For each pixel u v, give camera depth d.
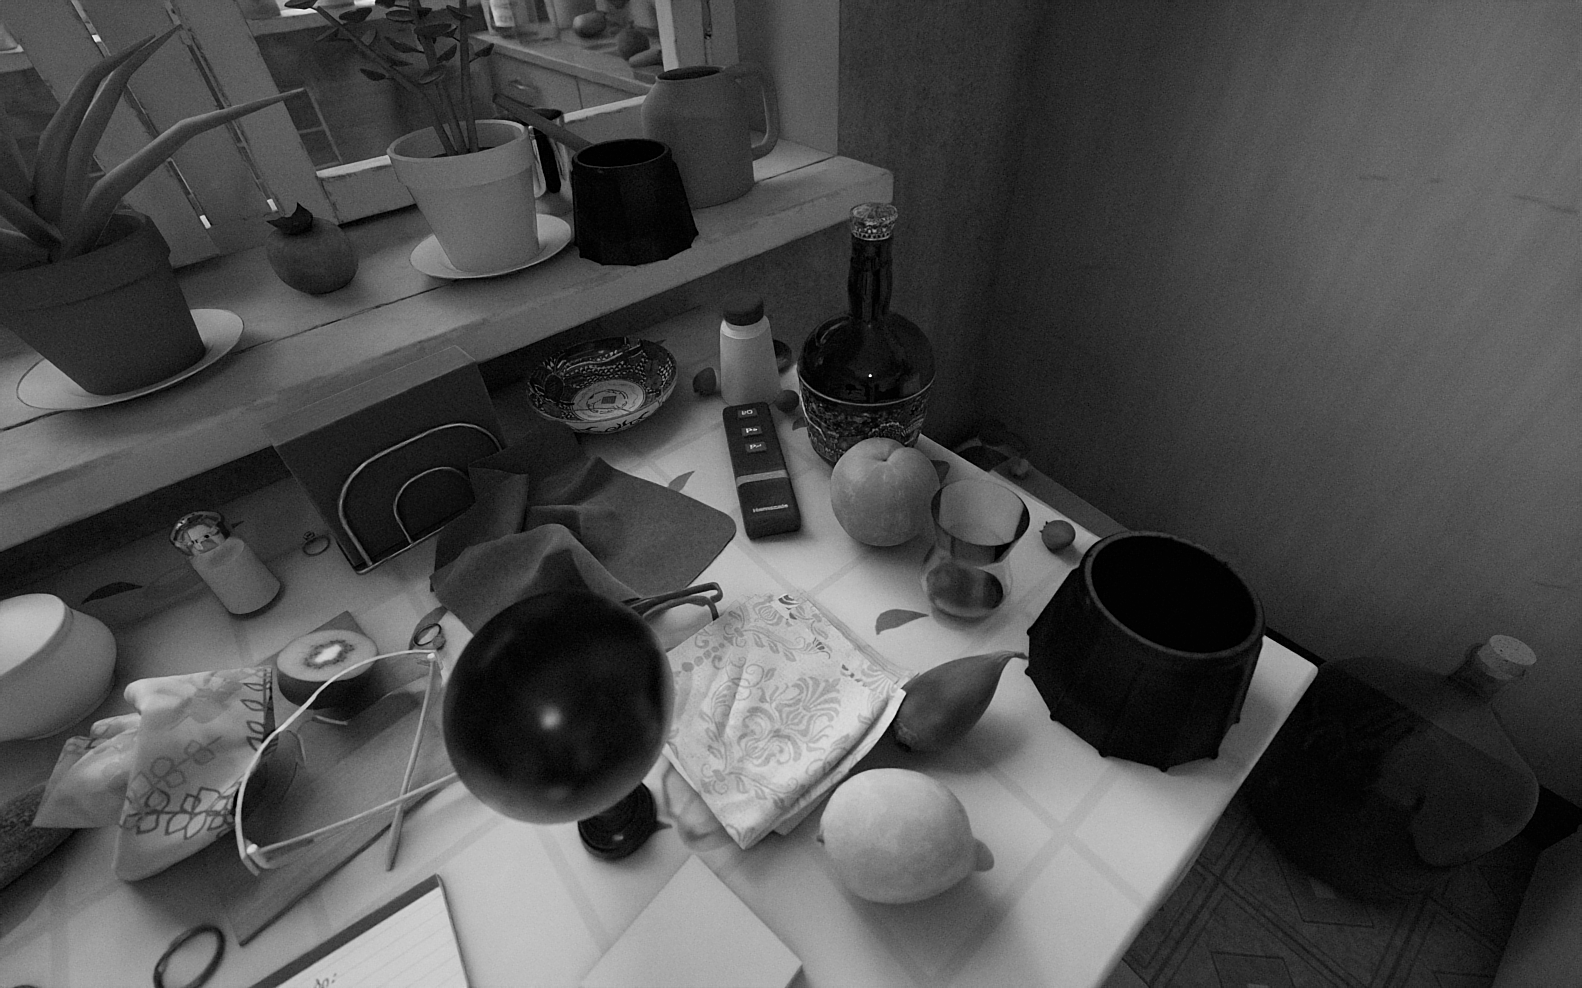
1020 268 1.274
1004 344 1.381
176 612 0.527
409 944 0.349
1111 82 1.014
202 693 0.396
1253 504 1.135
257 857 0.355
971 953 0.340
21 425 0.519
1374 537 1.017
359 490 0.523
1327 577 1.096
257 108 0.418
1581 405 0.787
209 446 0.518
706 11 0.913
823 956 0.342
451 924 0.357
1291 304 0.964
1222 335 1.053
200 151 0.696
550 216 0.740
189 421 0.509
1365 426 0.962
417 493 0.558
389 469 0.532
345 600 0.529
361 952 0.347
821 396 0.547
